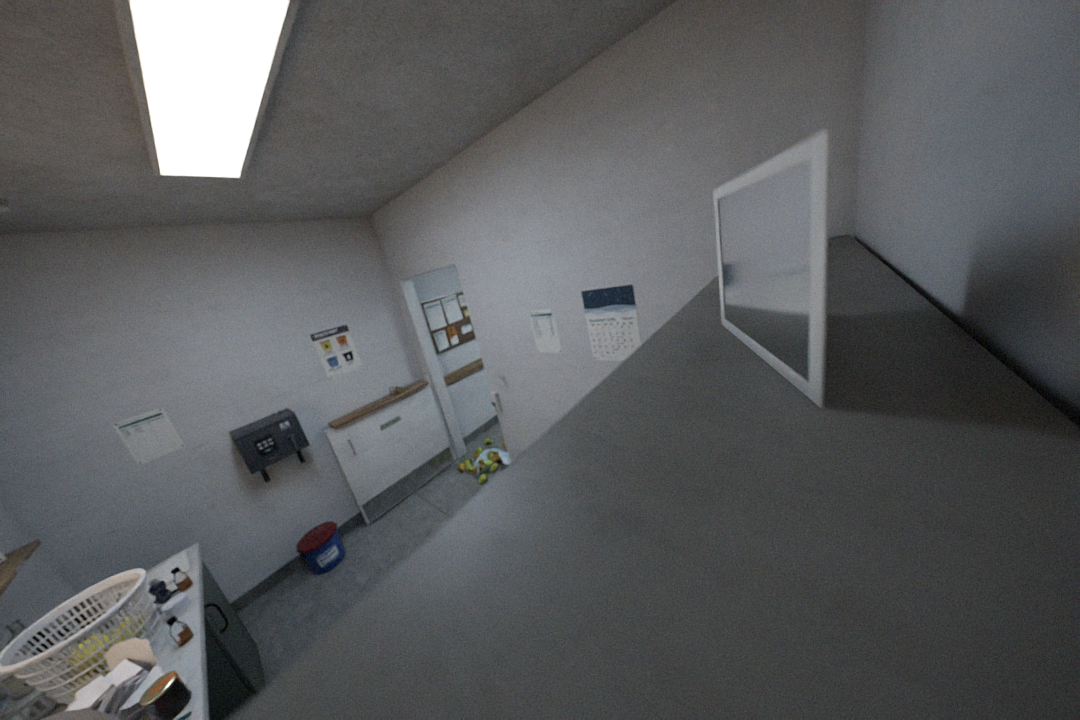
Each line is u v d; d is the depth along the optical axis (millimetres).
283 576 2440
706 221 1236
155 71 826
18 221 1494
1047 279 206
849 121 923
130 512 1886
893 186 564
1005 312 249
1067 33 192
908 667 96
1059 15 198
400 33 937
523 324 2097
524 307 2037
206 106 994
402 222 2604
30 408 1640
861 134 884
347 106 1220
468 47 1060
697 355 356
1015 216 238
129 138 1109
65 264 1716
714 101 1099
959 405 193
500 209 1885
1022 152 231
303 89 1072
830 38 894
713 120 1119
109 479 1829
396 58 1032
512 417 2550
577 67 1327
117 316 1847
